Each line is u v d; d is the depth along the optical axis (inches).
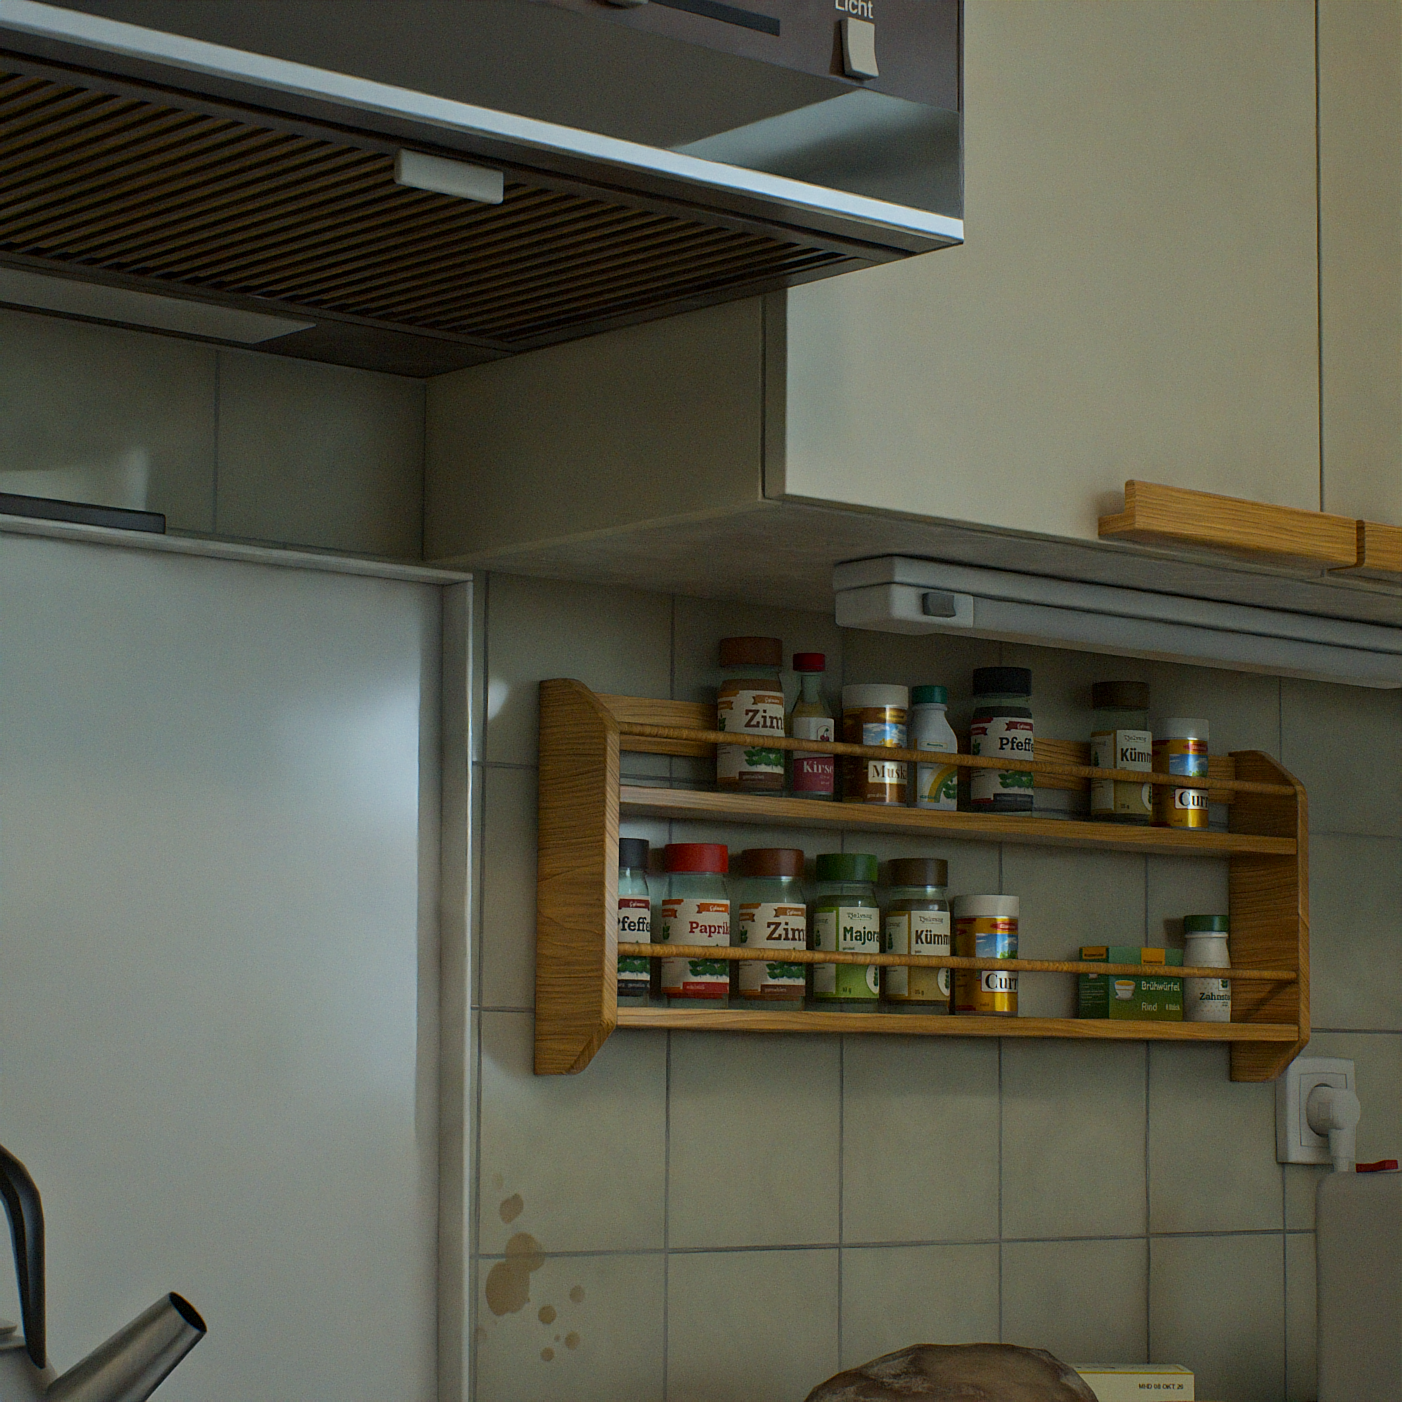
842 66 68.21
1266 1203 101.72
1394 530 85.30
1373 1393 91.46
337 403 82.32
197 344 79.99
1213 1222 100.17
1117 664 99.31
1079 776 94.40
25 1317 63.89
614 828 83.37
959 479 77.29
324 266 72.90
